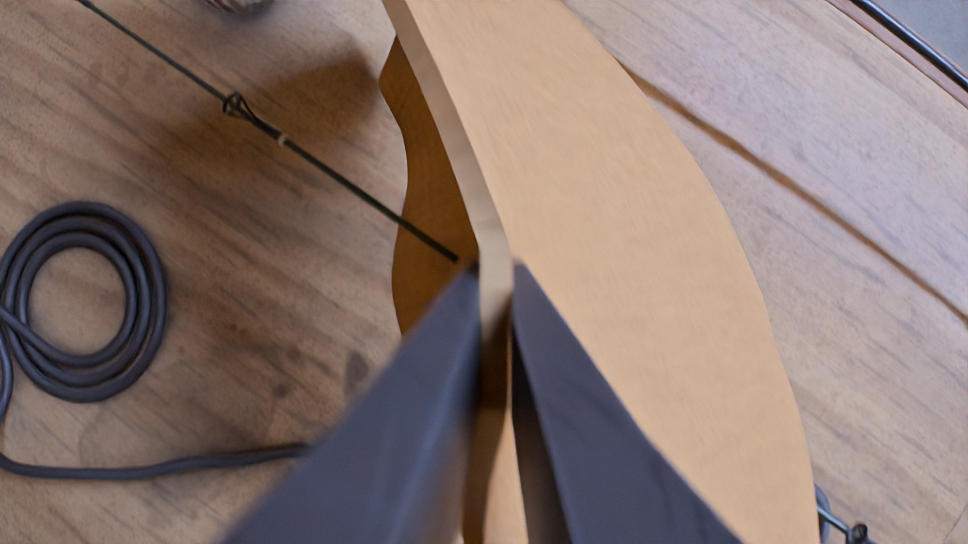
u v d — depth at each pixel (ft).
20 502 1.081
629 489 0.187
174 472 1.079
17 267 1.082
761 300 0.515
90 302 1.096
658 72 1.096
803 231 1.079
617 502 0.183
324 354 1.084
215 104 1.108
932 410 1.061
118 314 1.094
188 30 1.115
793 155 1.086
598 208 0.410
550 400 0.222
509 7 0.407
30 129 1.113
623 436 0.206
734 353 0.454
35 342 1.062
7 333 1.075
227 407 1.083
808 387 1.067
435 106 0.297
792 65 1.093
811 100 1.089
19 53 1.121
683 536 0.172
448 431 0.234
